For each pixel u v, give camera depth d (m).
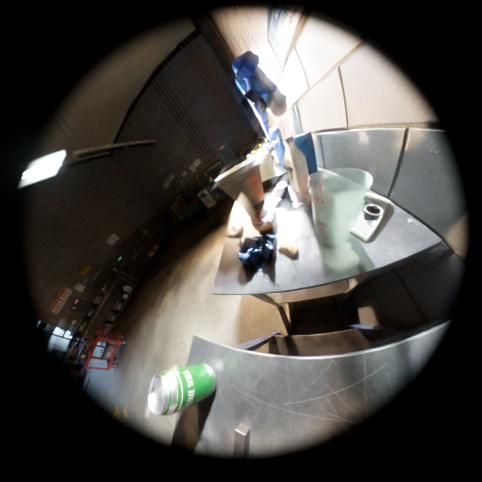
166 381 0.065
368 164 0.192
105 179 2.319
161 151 2.696
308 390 0.062
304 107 0.317
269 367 0.107
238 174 0.374
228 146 2.576
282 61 0.195
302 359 0.098
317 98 0.220
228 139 2.527
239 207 0.612
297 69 0.181
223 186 0.432
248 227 0.423
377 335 0.193
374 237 0.108
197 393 0.072
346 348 0.269
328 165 0.407
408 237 0.100
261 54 0.238
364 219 0.187
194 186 3.717
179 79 1.225
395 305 0.155
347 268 0.155
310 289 0.586
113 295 1.971
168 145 2.576
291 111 0.434
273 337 0.487
